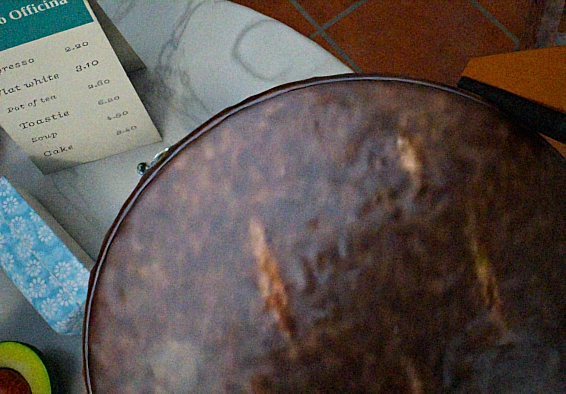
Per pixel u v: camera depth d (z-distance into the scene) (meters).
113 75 0.450
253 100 0.084
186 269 0.078
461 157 0.080
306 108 0.083
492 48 1.329
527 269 0.077
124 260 0.080
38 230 0.435
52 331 0.450
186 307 0.077
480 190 0.079
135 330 0.077
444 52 1.340
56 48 0.418
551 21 0.895
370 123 0.082
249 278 0.077
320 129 0.082
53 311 0.405
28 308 0.461
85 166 0.517
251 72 0.542
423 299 0.076
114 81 0.455
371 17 1.406
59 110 0.463
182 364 0.076
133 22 0.584
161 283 0.078
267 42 0.555
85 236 0.486
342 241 0.078
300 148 0.081
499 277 0.076
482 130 0.082
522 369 0.074
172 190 0.081
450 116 0.082
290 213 0.079
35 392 0.390
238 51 0.554
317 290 0.076
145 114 0.490
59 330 0.407
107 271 0.080
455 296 0.076
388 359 0.075
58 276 0.416
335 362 0.075
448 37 1.357
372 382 0.074
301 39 0.553
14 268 0.424
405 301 0.076
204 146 0.083
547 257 0.078
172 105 0.536
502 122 0.083
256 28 0.564
